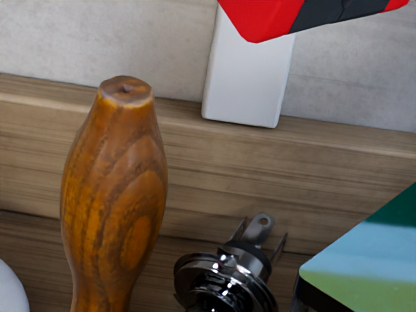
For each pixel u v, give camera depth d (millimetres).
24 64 422
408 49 411
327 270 184
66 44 416
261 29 154
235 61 396
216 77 400
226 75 399
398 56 413
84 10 409
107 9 409
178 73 420
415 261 189
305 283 181
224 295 365
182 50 416
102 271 251
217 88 402
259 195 422
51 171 421
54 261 411
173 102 419
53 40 416
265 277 381
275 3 150
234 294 367
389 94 421
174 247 430
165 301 400
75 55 419
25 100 406
